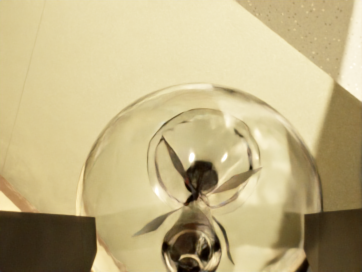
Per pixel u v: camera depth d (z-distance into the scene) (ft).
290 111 4.706
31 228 0.283
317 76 4.380
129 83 5.753
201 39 4.893
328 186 4.864
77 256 0.353
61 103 6.667
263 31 4.471
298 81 4.509
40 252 0.295
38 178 7.940
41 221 0.296
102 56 5.795
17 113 7.392
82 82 6.218
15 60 6.796
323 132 4.611
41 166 7.716
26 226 0.277
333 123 4.509
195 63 5.075
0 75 7.173
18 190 8.510
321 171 4.827
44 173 7.764
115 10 5.348
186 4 4.799
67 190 7.617
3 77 7.154
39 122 7.176
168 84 5.419
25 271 0.276
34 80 6.766
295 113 4.685
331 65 1.218
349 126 4.433
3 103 7.480
